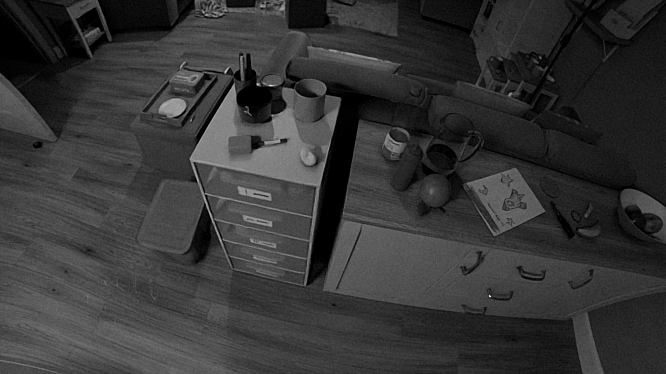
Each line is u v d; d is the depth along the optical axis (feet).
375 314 5.107
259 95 3.287
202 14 10.335
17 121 5.957
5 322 4.094
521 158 3.984
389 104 4.109
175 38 9.314
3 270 4.540
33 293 4.394
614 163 3.659
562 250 3.068
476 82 9.480
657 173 4.123
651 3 4.553
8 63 8.046
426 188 3.006
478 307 4.704
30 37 7.508
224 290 5.061
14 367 3.782
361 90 3.729
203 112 5.390
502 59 7.494
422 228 3.066
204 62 8.556
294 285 5.261
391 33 10.516
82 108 7.142
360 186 3.274
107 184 5.913
